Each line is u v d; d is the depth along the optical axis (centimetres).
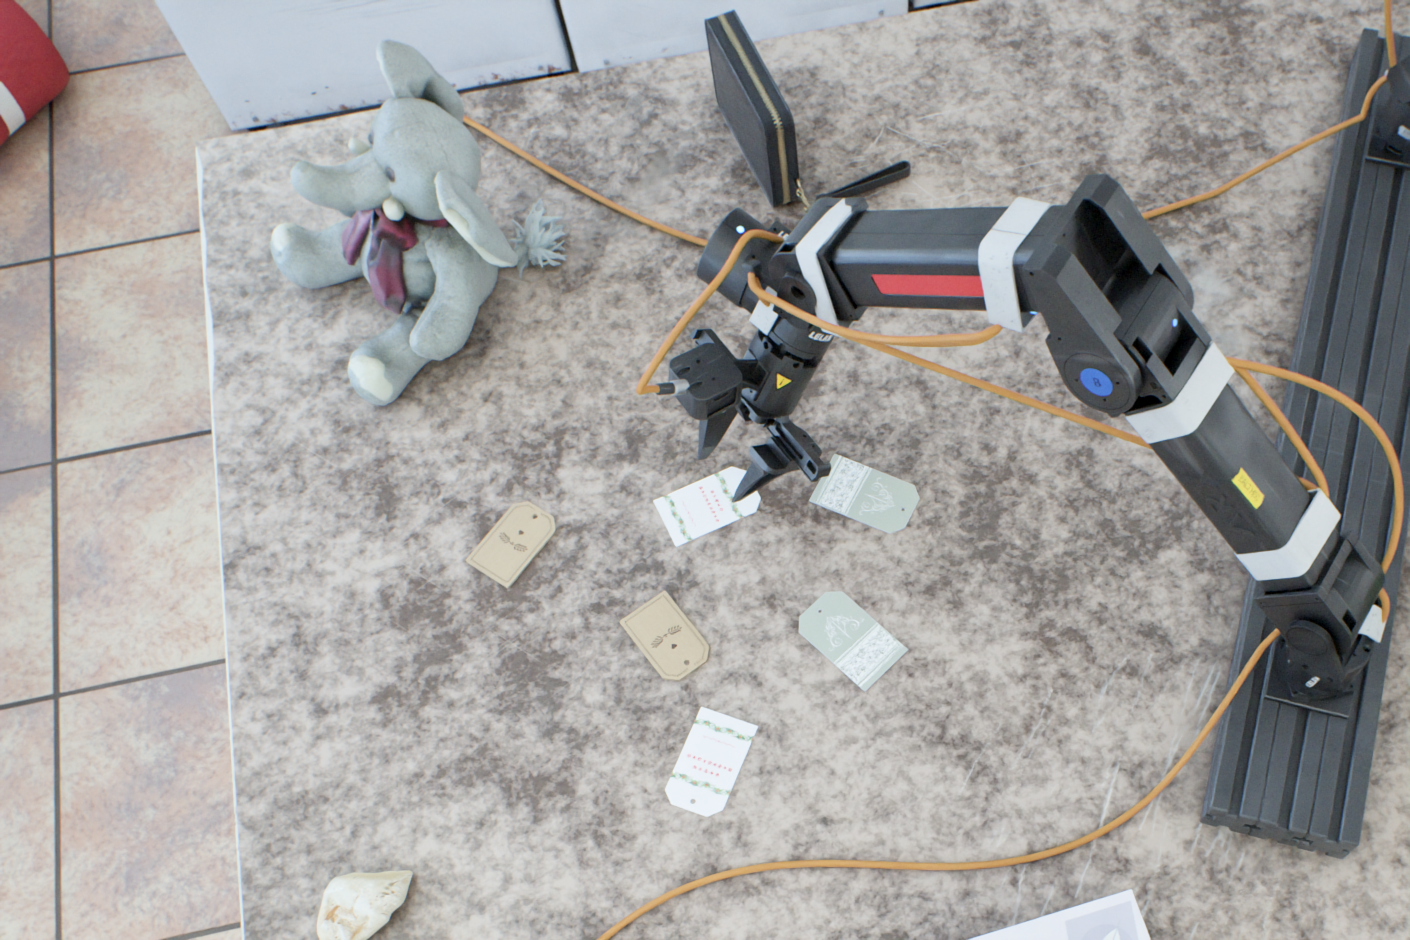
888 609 114.9
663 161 132.4
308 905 106.1
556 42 244.6
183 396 230.4
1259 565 94.8
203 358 233.2
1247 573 115.9
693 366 101.9
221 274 127.9
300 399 122.8
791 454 109.1
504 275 127.6
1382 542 113.0
